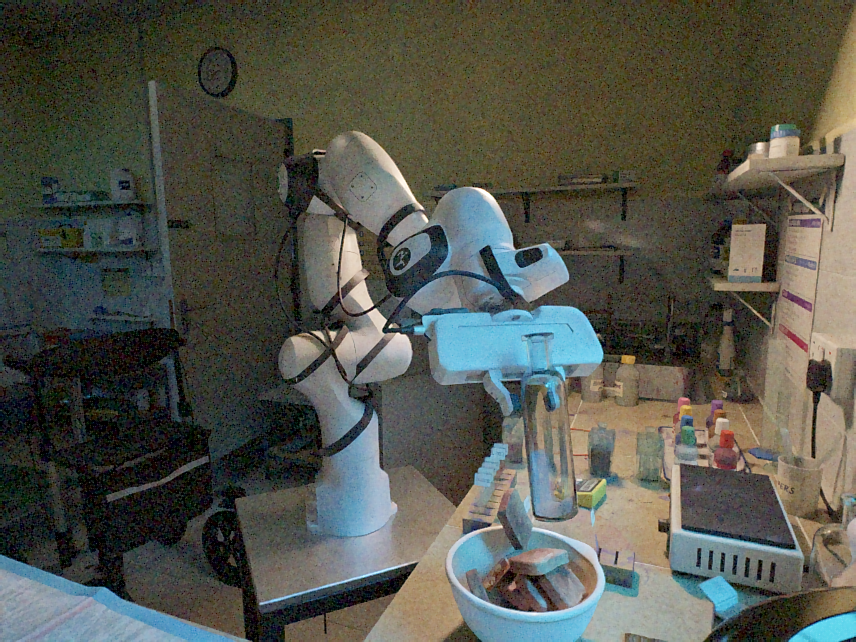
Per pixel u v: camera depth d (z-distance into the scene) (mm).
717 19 2476
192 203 2667
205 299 2777
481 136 2953
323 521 1055
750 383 1701
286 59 3327
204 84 3555
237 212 3012
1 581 757
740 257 1442
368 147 887
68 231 3952
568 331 642
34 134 4109
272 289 3317
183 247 2622
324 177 960
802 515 904
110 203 3742
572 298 2890
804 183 1224
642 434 1290
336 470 1038
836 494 931
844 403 915
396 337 1054
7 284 3890
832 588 280
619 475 1072
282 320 3430
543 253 621
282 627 872
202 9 3502
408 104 3081
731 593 289
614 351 2210
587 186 2586
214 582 2185
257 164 3133
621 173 2574
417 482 1266
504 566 644
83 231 4041
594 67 2694
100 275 4194
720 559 724
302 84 3312
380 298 3318
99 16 3723
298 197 978
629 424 1359
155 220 3884
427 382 2058
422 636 647
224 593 2117
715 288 1447
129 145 3903
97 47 3880
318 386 991
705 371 1870
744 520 755
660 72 2592
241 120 2986
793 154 1020
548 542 707
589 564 653
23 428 3885
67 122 4099
